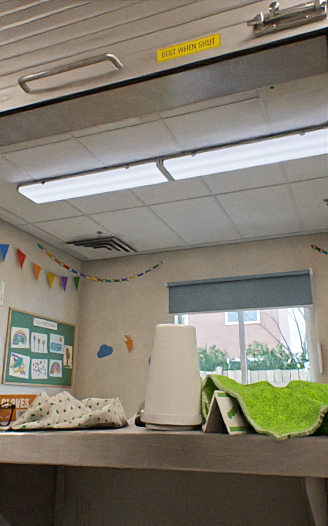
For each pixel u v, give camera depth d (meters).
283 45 1.057
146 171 3.536
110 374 5.468
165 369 0.692
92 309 5.781
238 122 3.079
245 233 5.055
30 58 1.291
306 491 0.573
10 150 3.408
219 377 0.666
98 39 1.221
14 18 1.358
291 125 3.117
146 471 0.916
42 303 5.143
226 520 0.844
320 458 0.531
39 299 5.101
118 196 4.149
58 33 1.279
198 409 0.690
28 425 0.686
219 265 5.351
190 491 0.878
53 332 5.254
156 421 0.671
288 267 5.072
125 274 5.749
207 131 3.176
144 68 1.141
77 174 3.726
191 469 0.576
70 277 5.720
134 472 0.923
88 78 1.196
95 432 0.635
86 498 0.943
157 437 0.600
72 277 5.761
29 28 1.325
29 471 0.896
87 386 5.530
